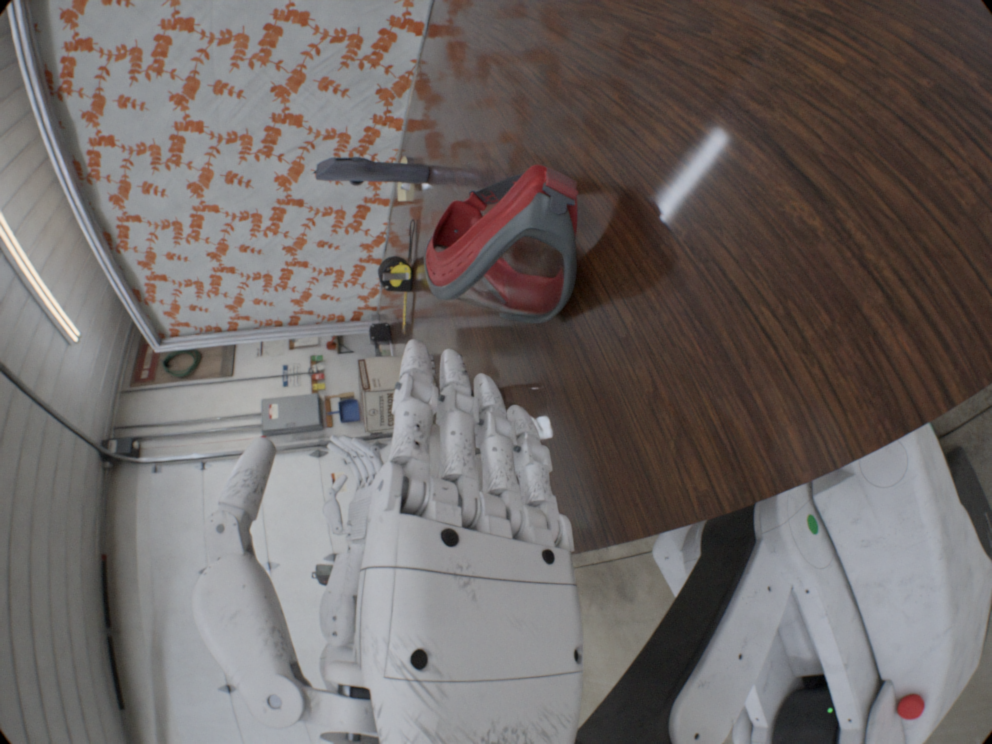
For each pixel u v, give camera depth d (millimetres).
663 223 153
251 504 97
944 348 57
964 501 255
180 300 804
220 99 458
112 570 2019
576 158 202
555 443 259
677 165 139
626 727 247
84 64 254
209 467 2873
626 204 172
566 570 120
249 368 3598
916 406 66
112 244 569
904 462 263
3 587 805
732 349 129
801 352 102
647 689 283
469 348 401
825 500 358
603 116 174
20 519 1156
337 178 455
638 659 347
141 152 453
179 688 1731
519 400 304
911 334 66
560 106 206
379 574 86
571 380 235
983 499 260
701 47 109
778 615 311
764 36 83
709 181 126
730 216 121
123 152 430
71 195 402
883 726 171
